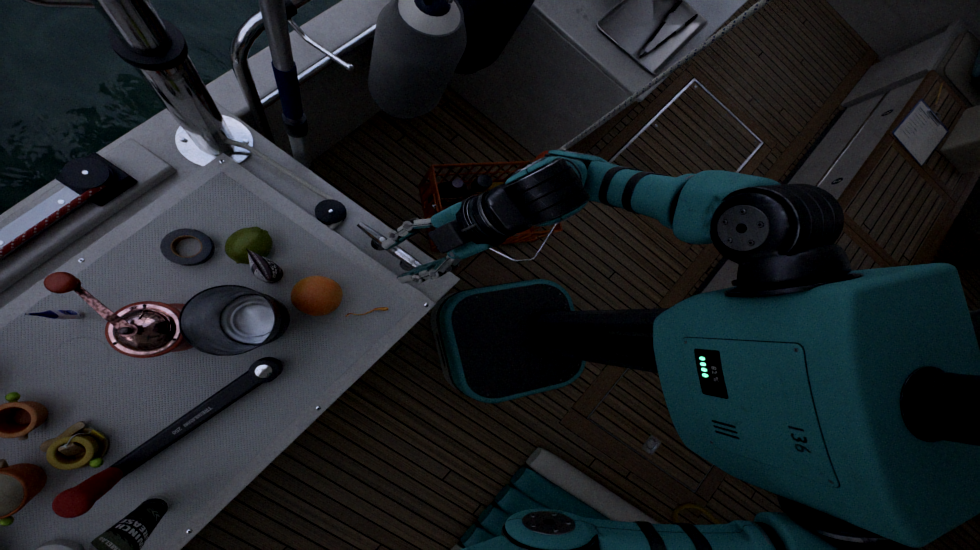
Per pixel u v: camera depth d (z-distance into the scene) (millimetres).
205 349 550
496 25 1061
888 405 400
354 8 1078
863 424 393
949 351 434
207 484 692
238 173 756
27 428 602
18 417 624
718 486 1974
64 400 650
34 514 623
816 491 460
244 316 731
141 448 650
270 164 788
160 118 768
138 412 676
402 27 871
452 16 878
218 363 715
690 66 2194
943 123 2041
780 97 2359
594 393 1841
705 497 1946
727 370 519
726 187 503
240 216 748
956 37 2225
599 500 1698
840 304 408
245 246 694
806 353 431
